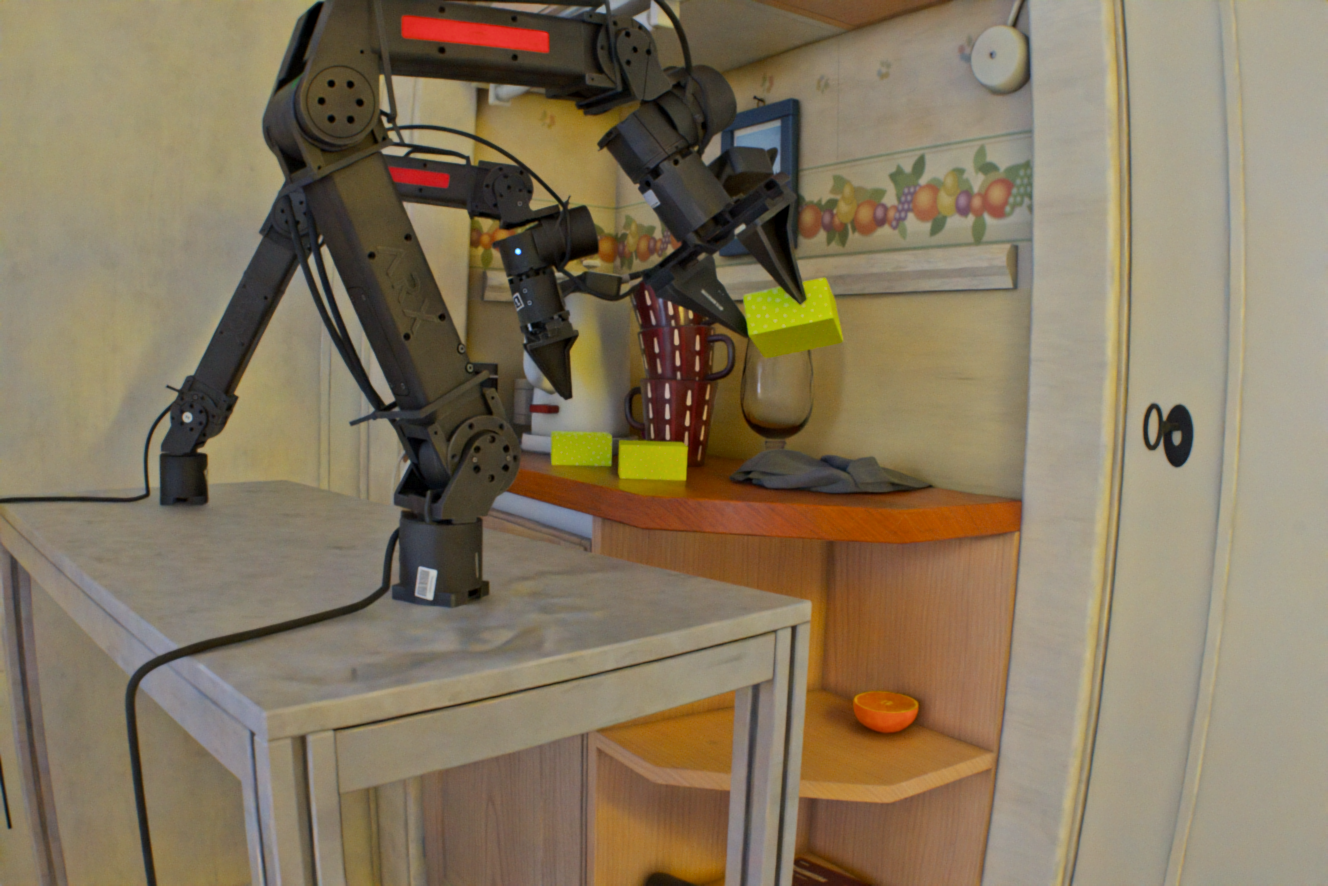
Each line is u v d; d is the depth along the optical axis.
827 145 1.266
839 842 1.229
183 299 1.471
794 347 0.887
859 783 0.950
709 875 1.189
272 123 0.643
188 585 0.730
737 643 0.724
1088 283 0.935
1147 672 0.910
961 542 1.069
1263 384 0.806
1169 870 0.871
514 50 0.714
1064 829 0.963
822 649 1.253
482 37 0.697
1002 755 1.030
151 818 1.495
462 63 0.692
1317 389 0.762
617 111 1.684
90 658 1.429
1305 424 0.773
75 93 1.334
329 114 0.616
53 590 0.853
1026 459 1.007
